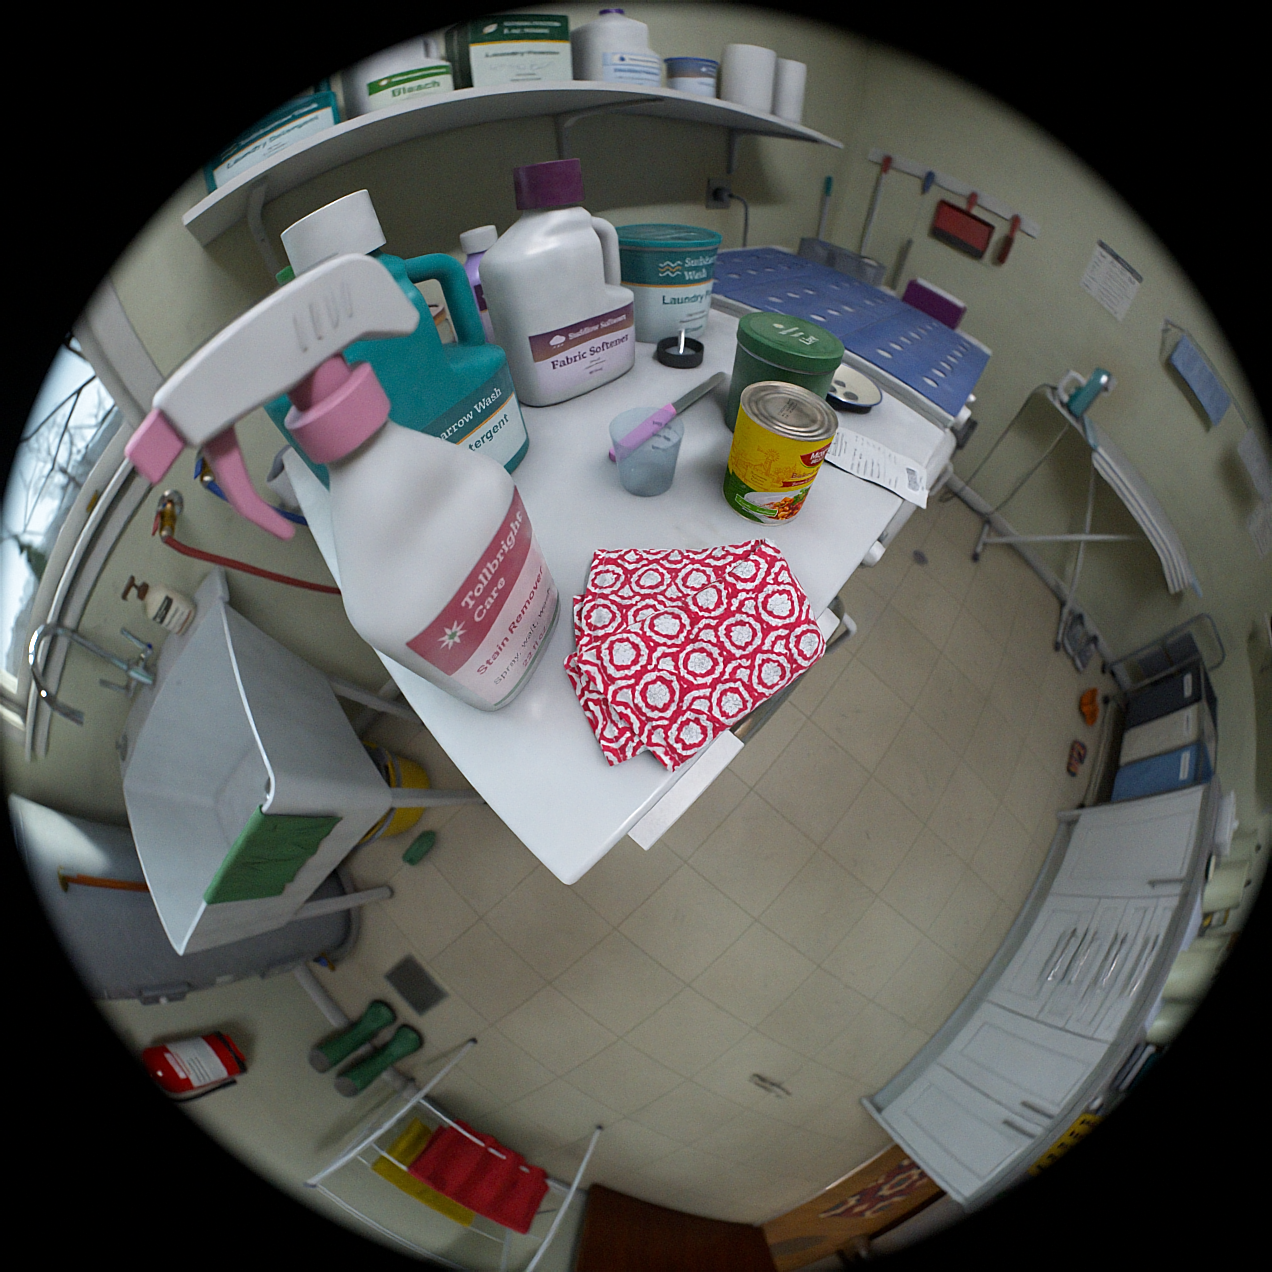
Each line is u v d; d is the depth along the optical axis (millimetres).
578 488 349
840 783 1182
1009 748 1192
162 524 288
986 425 1266
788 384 265
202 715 498
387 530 122
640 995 941
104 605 247
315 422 79
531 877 1083
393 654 158
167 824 384
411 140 165
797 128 273
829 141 318
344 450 93
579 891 1071
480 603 182
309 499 364
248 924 385
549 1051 843
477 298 344
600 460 362
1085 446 874
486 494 160
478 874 1079
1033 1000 505
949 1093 429
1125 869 515
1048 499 1219
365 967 907
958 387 463
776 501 303
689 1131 686
